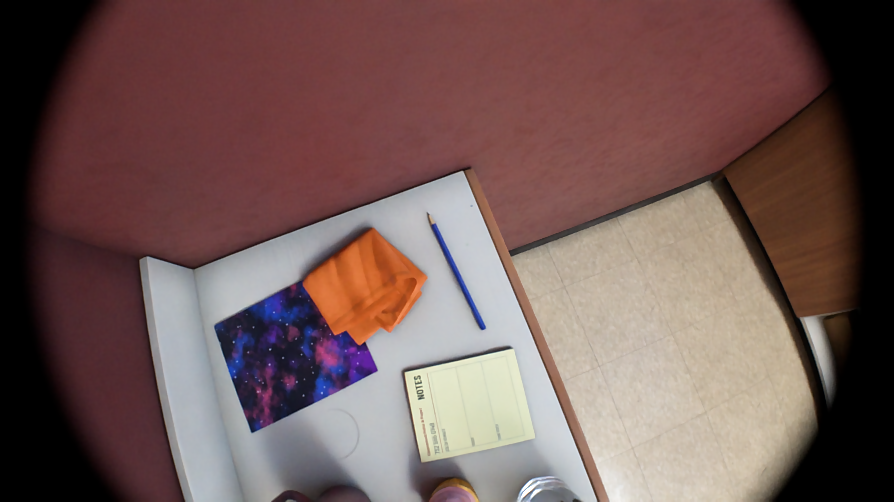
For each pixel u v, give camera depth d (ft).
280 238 1.692
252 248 1.687
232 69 0.793
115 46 0.615
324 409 1.482
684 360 4.142
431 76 1.068
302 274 1.640
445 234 1.653
